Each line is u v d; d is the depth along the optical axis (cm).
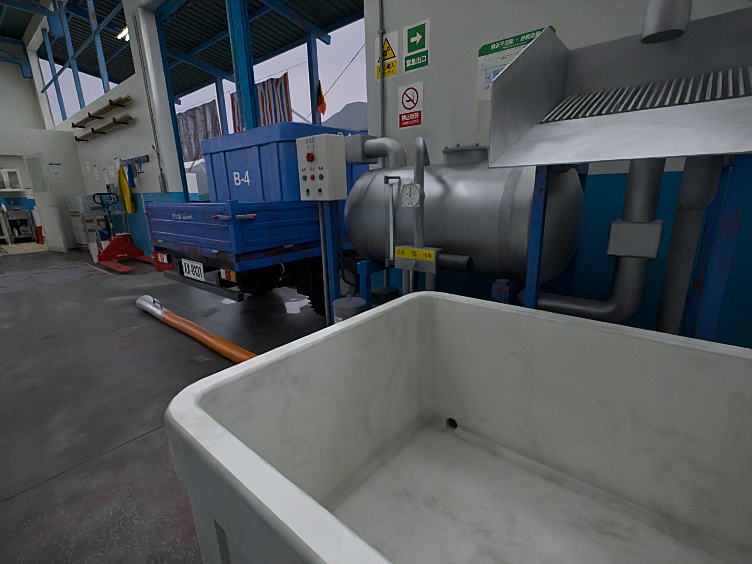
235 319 333.4
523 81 107.6
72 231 829.3
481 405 133.4
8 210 957.3
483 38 205.5
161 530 125.8
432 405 148.9
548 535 100.3
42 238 913.5
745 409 85.7
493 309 122.5
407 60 238.7
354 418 115.8
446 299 134.1
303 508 46.6
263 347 271.6
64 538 123.8
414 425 145.4
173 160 531.3
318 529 43.6
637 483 104.5
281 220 257.3
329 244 211.8
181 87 1130.4
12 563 115.8
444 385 142.7
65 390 218.8
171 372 237.4
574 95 140.8
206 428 63.0
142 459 159.8
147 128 535.4
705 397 90.1
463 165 175.0
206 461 56.4
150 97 505.7
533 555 95.0
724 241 101.0
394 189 189.0
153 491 142.4
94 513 133.3
